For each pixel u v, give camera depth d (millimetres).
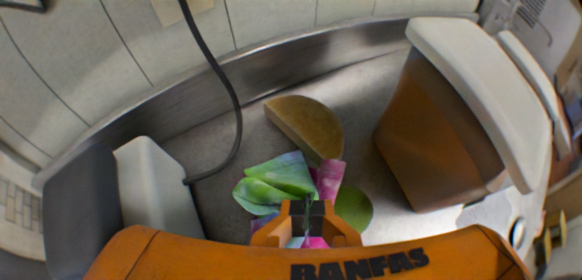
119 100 237
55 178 120
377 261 61
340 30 283
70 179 120
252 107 331
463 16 374
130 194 155
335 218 100
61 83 150
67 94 167
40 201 596
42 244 436
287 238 108
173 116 275
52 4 73
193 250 72
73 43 130
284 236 104
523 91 103
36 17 64
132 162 171
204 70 242
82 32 130
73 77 160
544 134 75
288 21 277
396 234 226
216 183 273
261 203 146
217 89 278
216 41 253
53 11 80
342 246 80
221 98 296
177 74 264
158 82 256
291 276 60
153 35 196
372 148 287
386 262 60
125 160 172
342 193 203
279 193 143
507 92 100
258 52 257
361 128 304
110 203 126
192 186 272
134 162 171
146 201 153
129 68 210
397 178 257
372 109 320
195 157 293
